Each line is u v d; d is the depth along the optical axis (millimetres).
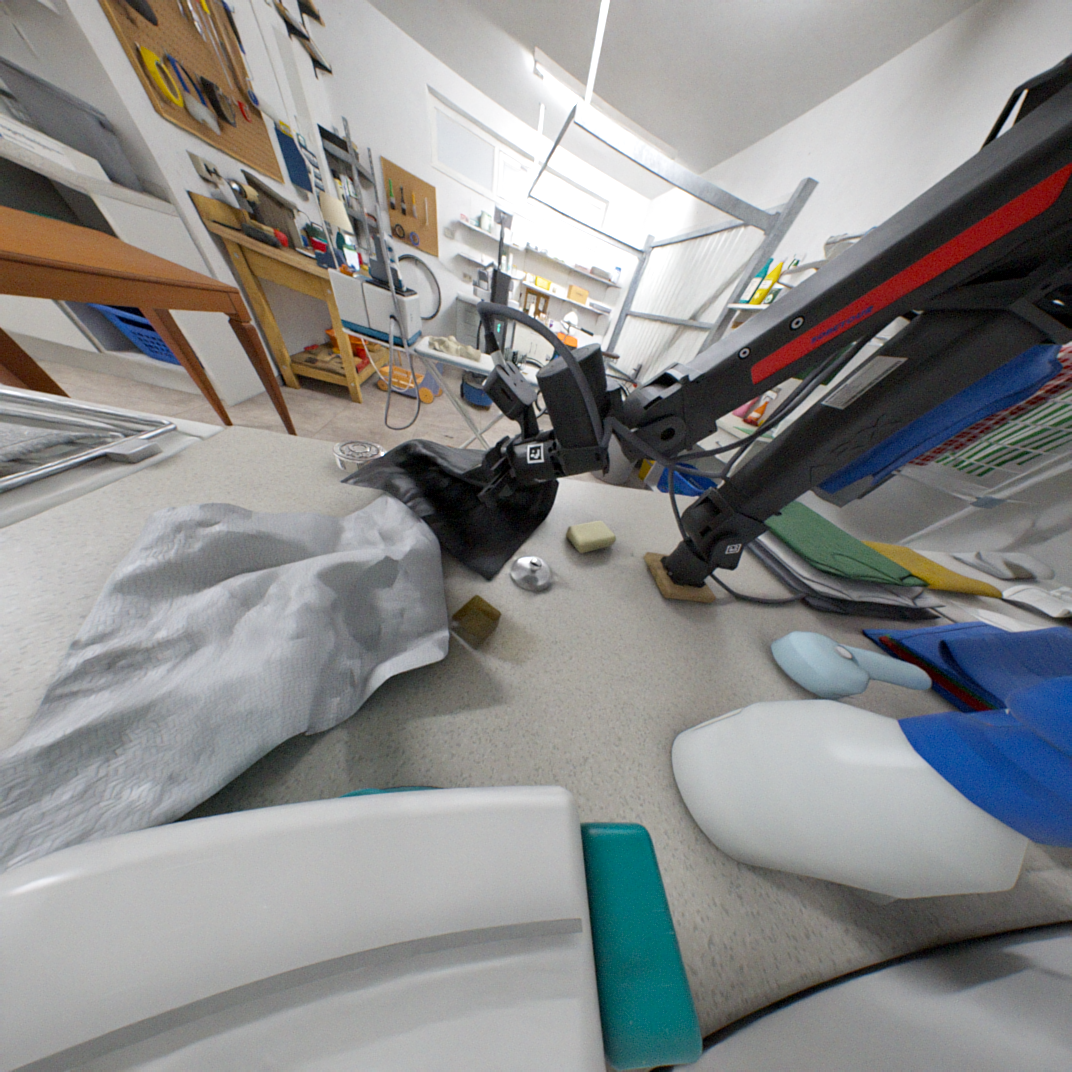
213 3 2113
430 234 3948
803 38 1964
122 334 1892
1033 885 278
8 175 1607
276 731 175
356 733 213
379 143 3507
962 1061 162
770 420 306
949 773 135
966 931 241
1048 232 211
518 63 2821
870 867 153
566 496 567
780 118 2435
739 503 320
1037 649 437
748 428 2013
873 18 1839
